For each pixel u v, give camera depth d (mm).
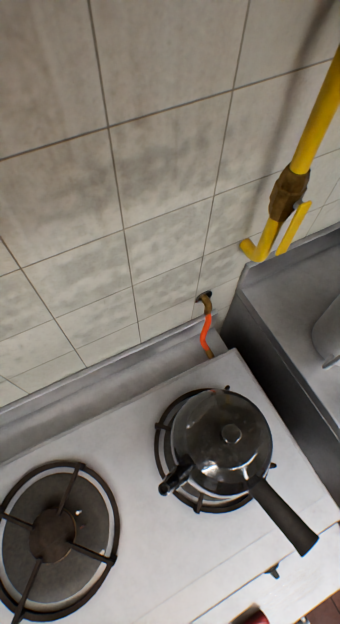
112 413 741
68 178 352
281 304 781
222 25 296
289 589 665
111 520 642
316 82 402
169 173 413
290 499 655
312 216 701
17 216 361
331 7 332
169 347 919
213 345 925
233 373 783
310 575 676
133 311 678
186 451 539
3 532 632
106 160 355
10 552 616
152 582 595
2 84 257
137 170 386
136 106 321
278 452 698
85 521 641
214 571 603
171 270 613
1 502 659
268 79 366
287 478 673
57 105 287
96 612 577
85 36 256
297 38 342
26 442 806
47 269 454
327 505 651
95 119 313
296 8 316
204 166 431
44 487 668
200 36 295
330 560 687
